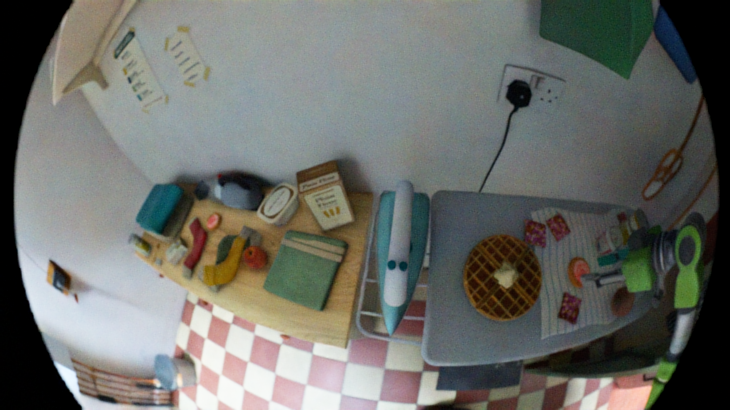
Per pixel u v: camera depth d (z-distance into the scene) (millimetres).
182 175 833
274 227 661
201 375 892
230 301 529
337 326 477
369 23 294
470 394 772
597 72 215
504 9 215
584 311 268
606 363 361
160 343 874
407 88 393
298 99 449
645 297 190
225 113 499
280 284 541
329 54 353
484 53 295
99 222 576
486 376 812
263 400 838
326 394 875
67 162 307
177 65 353
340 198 532
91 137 469
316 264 568
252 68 384
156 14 212
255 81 413
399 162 572
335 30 311
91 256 484
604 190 456
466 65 325
